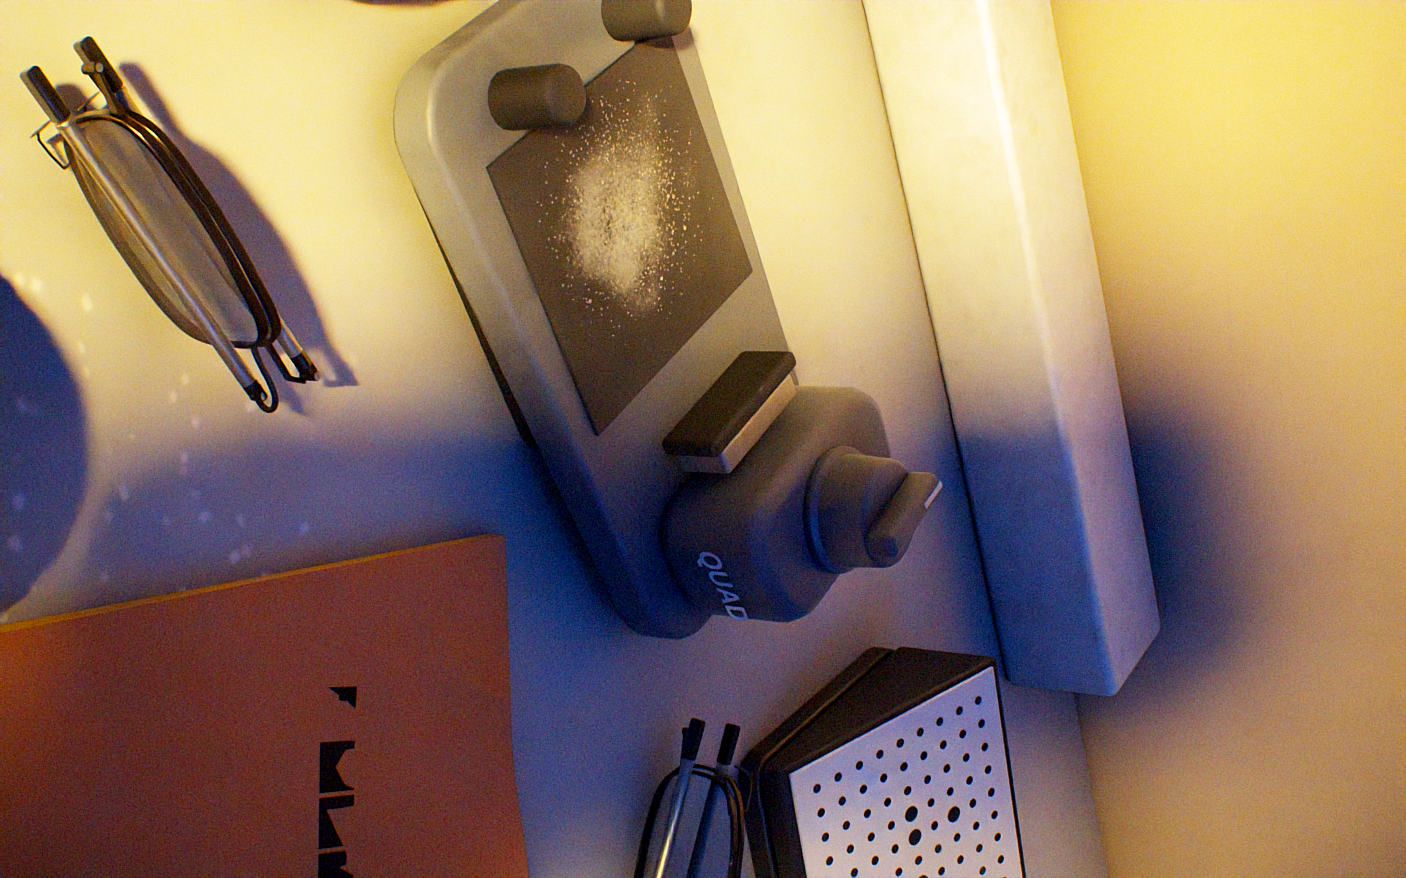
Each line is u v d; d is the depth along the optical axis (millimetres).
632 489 431
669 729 475
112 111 310
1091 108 574
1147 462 619
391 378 394
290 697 364
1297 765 638
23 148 321
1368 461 574
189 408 351
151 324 344
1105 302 601
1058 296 563
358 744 379
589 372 415
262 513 366
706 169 450
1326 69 528
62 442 329
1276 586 612
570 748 444
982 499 598
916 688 524
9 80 319
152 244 324
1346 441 575
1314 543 597
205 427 354
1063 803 667
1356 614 600
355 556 386
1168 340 595
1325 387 571
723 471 433
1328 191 543
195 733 344
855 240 544
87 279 332
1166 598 638
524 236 397
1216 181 562
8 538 320
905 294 568
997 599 613
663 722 473
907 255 569
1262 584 615
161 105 345
